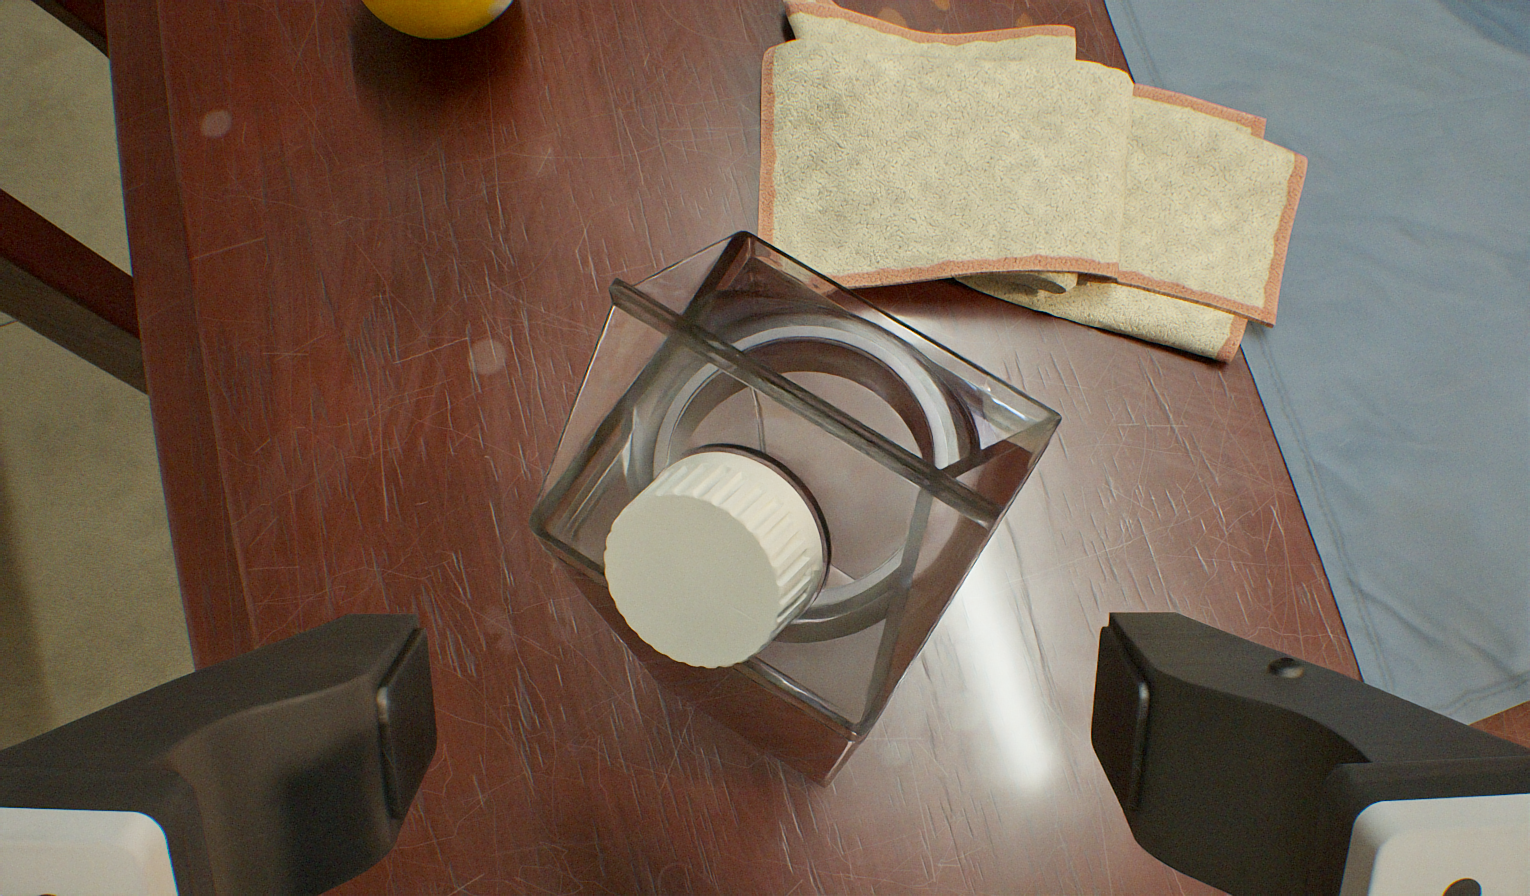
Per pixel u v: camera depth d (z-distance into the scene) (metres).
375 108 0.443
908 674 0.410
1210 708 0.135
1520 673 0.421
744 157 0.447
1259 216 0.446
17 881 0.079
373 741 0.136
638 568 0.198
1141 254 0.439
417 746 0.149
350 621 0.150
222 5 0.450
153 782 0.086
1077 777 0.405
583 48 0.453
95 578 1.150
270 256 0.428
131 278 0.568
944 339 0.436
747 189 0.444
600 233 0.437
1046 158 0.427
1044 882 0.398
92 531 1.160
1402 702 0.132
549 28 0.455
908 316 0.437
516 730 0.398
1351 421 0.438
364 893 0.384
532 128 0.445
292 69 0.445
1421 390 0.442
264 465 0.412
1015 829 0.401
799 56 0.437
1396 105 0.468
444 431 0.418
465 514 0.412
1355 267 0.452
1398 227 0.457
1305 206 0.456
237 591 0.434
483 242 0.434
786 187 0.440
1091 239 0.422
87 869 0.079
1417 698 0.417
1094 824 0.402
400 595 0.405
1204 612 0.420
